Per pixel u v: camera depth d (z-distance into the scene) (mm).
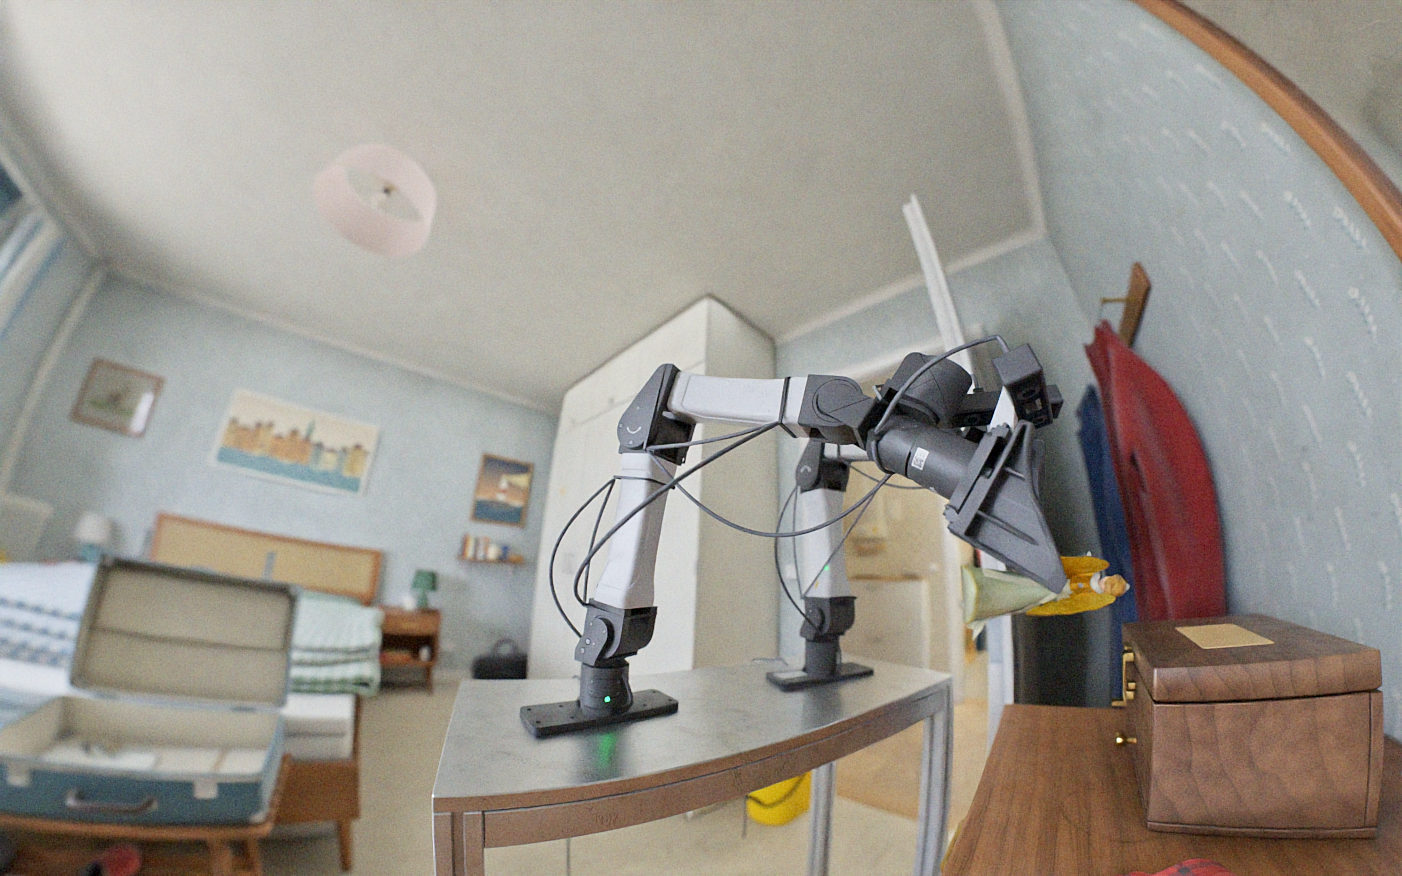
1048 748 301
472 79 883
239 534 1612
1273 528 295
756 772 344
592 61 882
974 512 243
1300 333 204
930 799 493
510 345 2466
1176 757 149
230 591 652
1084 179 685
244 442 1736
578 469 2557
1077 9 338
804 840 1069
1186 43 191
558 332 2325
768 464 2023
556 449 2967
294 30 575
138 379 1246
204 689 520
